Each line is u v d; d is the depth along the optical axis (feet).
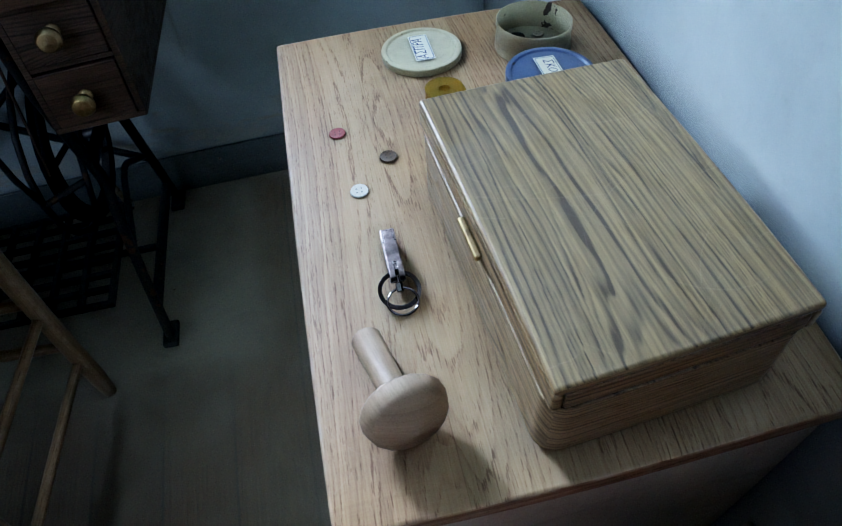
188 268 4.494
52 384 3.954
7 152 4.393
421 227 1.844
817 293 1.212
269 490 3.430
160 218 4.397
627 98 1.641
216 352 4.027
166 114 4.464
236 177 5.022
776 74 1.554
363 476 1.391
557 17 2.388
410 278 1.730
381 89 2.282
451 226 1.692
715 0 1.738
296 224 1.891
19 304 3.035
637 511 1.828
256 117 4.654
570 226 1.374
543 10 2.405
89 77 2.583
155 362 4.010
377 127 2.145
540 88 1.691
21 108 4.151
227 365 3.960
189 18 3.943
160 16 3.315
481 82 2.265
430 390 1.324
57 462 3.151
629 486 1.585
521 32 2.450
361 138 2.115
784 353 1.490
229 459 3.561
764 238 1.311
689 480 1.684
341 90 2.298
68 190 3.154
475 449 1.411
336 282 1.741
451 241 1.747
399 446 1.360
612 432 1.385
